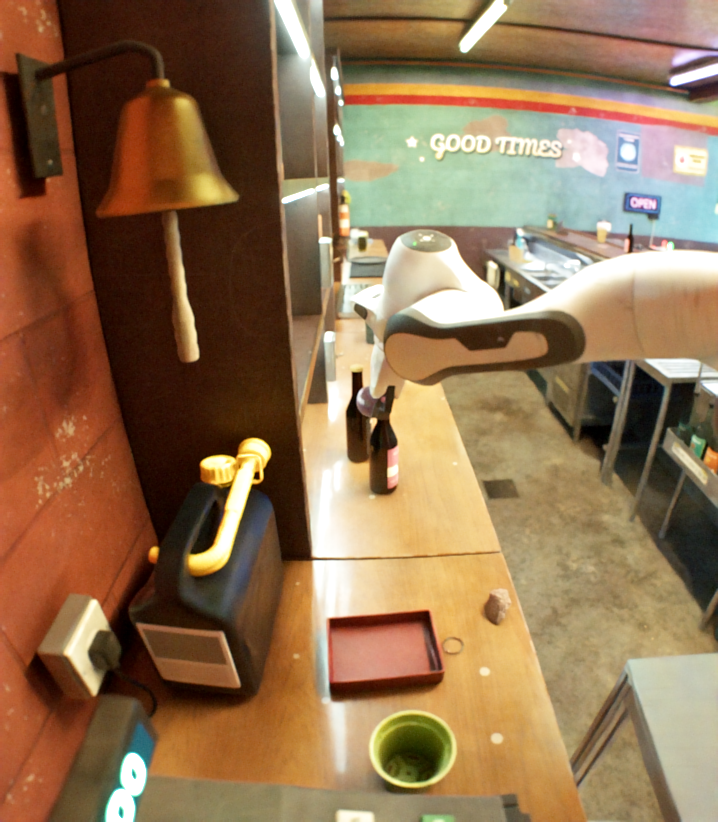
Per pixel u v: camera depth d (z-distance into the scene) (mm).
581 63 3771
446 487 1048
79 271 610
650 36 2780
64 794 235
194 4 493
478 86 4193
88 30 500
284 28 826
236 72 535
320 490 1053
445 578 807
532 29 2913
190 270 645
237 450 766
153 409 735
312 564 849
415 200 4697
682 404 2427
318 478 1095
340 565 846
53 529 534
